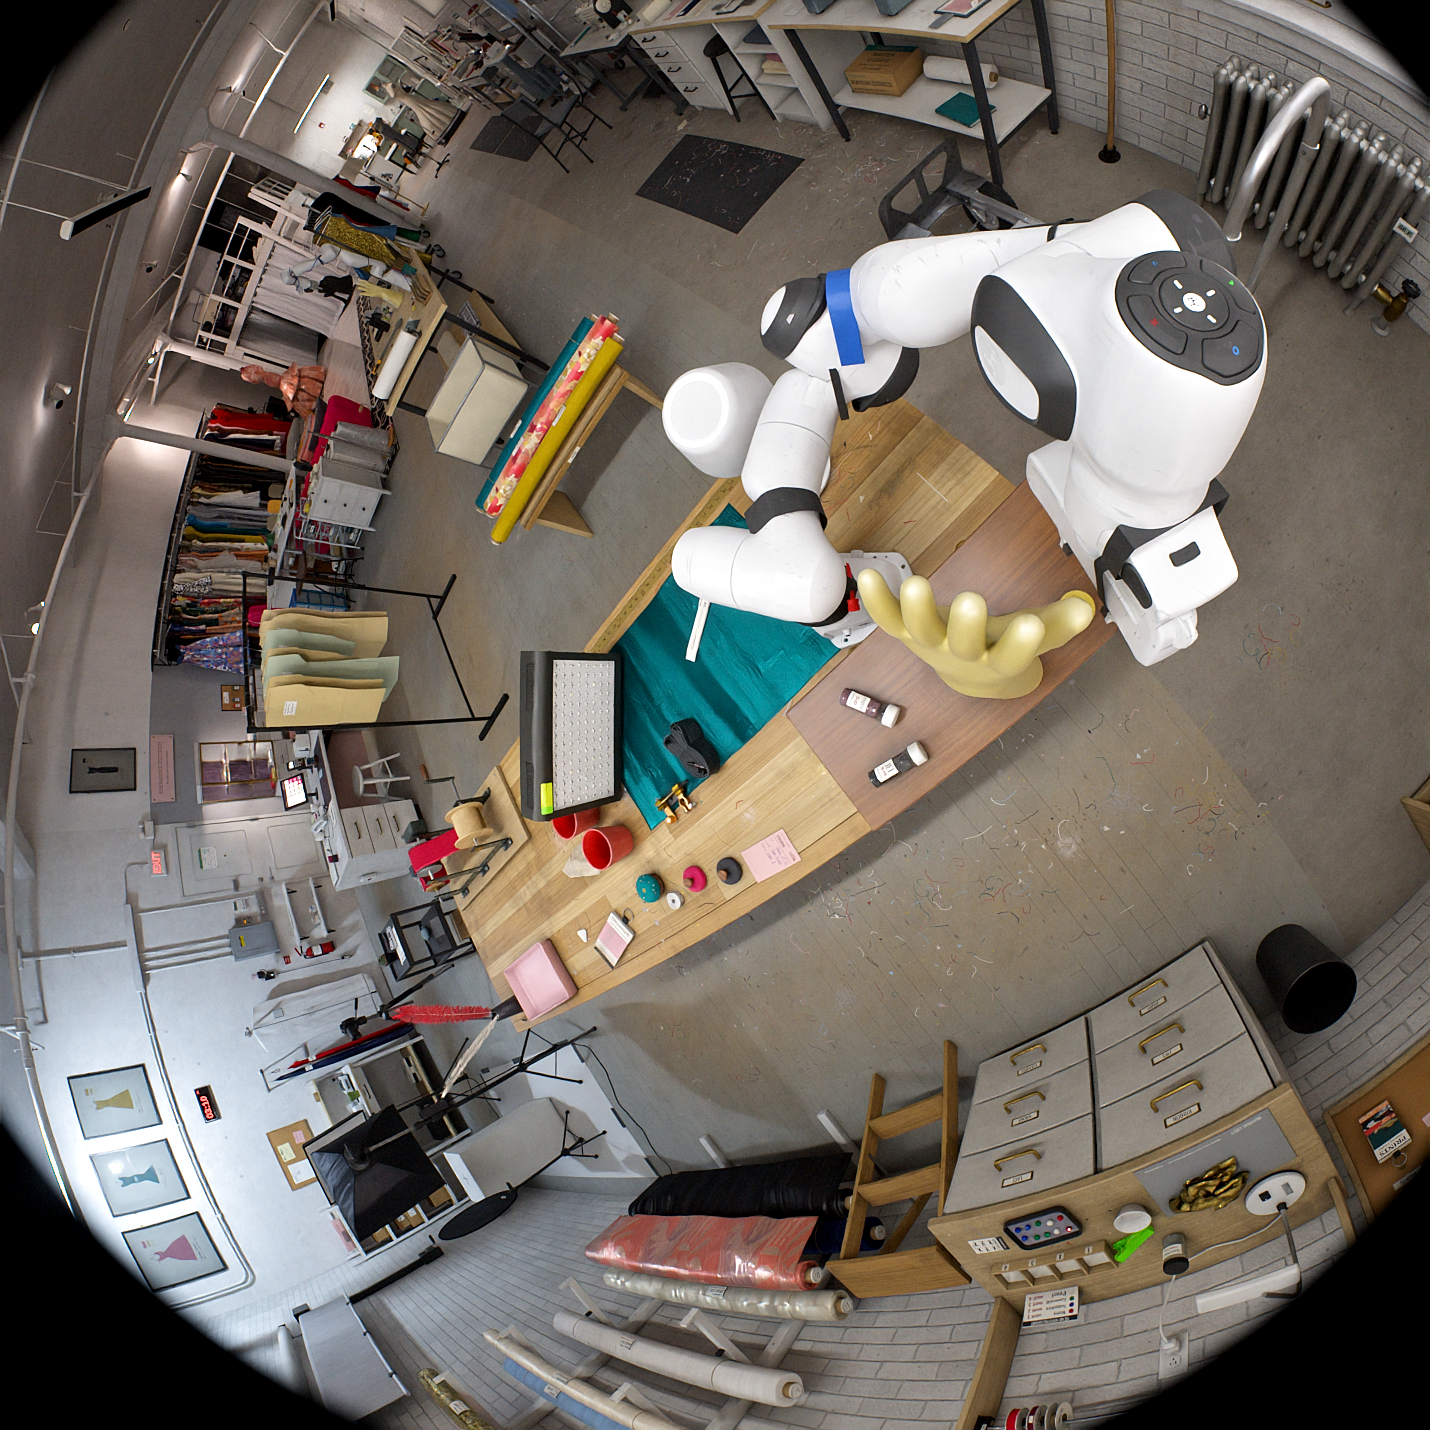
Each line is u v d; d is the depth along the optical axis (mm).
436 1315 1184
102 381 3736
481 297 3534
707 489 2276
